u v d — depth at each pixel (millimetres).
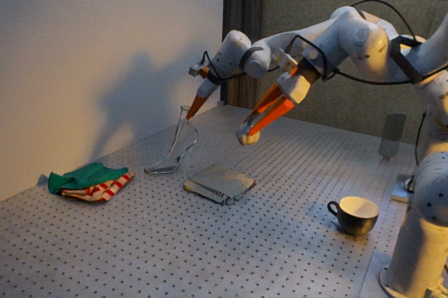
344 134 1664
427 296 725
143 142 1467
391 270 764
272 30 2264
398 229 1002
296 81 754
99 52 1204
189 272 812
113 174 1138
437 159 647
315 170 1311
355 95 2145
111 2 1197
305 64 755
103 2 1170
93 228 940
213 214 1031
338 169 1328
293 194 1147
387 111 2086
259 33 2294
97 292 747
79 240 893
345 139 1607
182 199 1089
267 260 860
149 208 1036
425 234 677
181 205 1058
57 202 1041
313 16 2111
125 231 935
